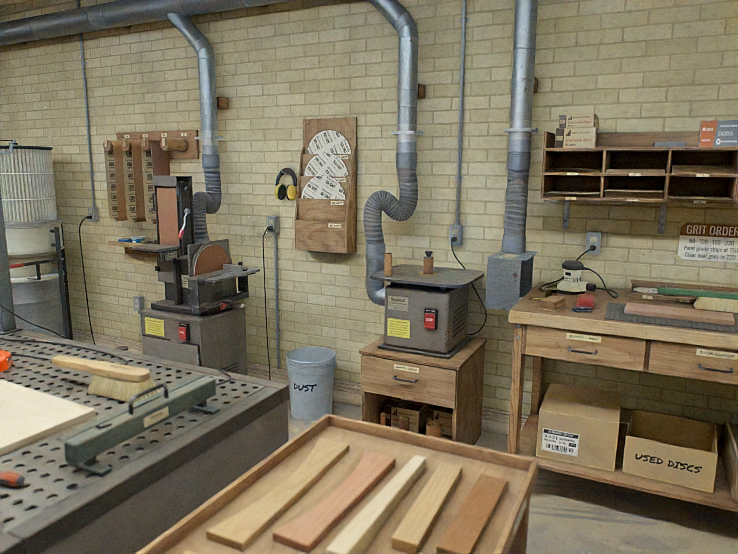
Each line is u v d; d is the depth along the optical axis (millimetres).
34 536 934
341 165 3309
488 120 2943
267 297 3766
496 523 1113
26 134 4585
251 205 3702
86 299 4323
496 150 2950
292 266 3637
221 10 3390
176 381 1603
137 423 1212
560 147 2587
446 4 2942
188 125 3827
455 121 3021
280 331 3764
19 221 3954
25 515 978
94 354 1830
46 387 1552
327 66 3300
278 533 1049
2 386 1504
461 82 2953
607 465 2392
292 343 3736
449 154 3064
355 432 1497
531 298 2532
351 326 3514
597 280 2834
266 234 3686
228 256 3449
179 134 3849
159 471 1174
